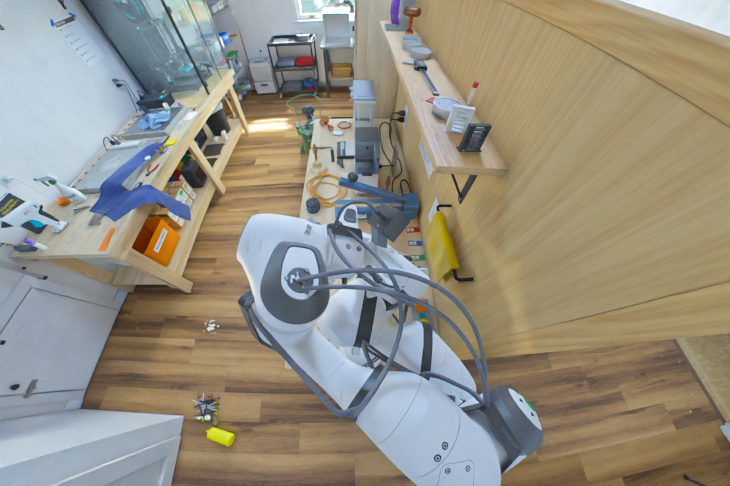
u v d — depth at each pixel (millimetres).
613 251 217
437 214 631
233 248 1925
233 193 2260
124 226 1085
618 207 210
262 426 1272
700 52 136
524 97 333
